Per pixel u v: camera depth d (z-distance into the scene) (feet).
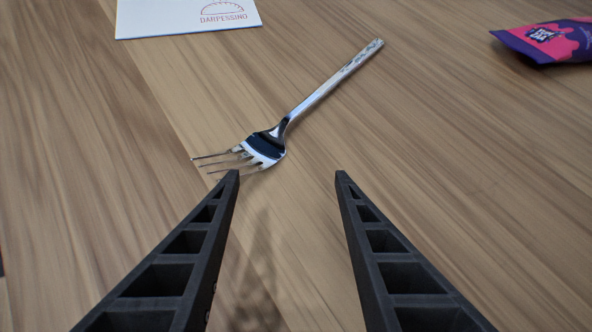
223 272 0.482
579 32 0.773
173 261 0.261
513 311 0.478
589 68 0.862
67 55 0.750
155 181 0.567
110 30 0.819
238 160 0.572
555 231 0.563
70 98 0.670
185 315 0.213
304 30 0.882
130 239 0.502
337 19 0.927
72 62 0.737
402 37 0.894
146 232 0.510
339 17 0.934
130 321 0.222
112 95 0.684
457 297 0.232
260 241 0.514
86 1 0.888
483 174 0.627
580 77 0.836
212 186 0.569
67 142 0.604
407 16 0.963
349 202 0.351
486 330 0.208
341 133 0.665
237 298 0.461
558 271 0.520
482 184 0.612
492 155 0.657
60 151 0.591
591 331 0.470
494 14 1.003
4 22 0.805
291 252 0.507
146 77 0.725
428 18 0.964
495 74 0.821
